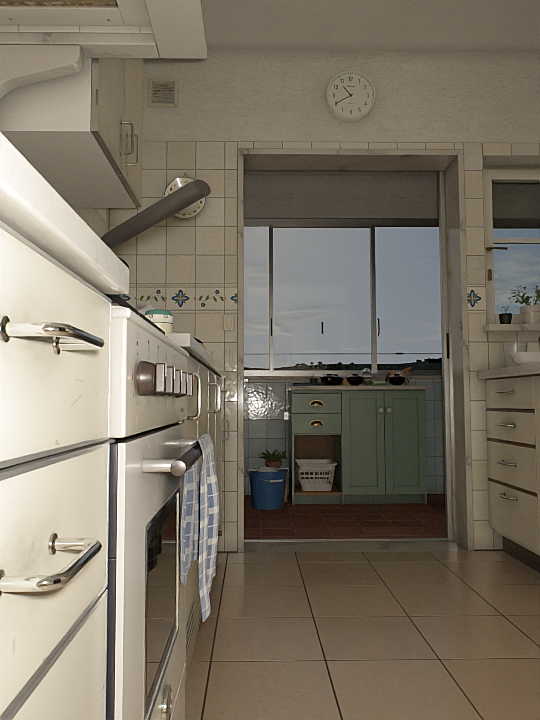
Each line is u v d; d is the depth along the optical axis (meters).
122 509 0.621
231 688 1.504
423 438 4.164
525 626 1.909
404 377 4.295
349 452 4.148
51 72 1.435
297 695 1.468
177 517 1.071
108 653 0.612
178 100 2.996
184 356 1.175
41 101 1.484
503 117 3.021
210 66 3.011
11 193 0.322
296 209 4.706
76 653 0.499
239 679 1.552
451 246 3.091
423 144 2.997
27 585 0.340
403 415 4.180
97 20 1.404
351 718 1.360
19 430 0.378
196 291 2.927
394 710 1.395
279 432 4.581
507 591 2.258
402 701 1.437
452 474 3.082
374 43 2.971
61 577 0.349
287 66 3.018
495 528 2.797
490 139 3.012
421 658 1.675
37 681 0.407
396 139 3.004
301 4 2.677
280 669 1.609
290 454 4.303
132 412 0.663
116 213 2.945
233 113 2.997
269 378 4.594
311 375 4.649
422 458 4.155
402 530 3.319
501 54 3.043
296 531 3.300
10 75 1.419
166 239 2.942
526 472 2.480
